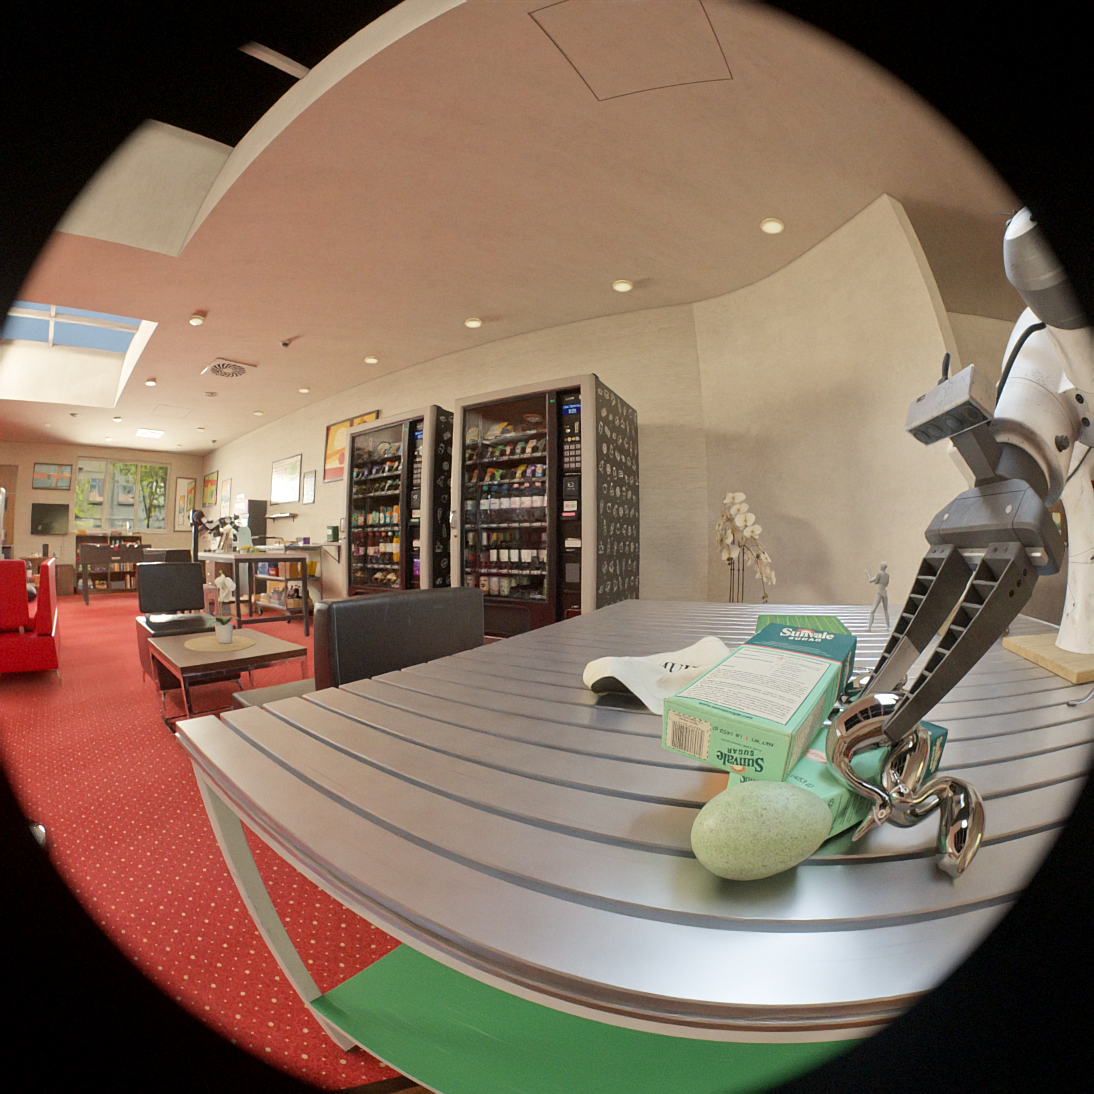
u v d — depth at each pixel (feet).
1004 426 0.581
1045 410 0.469
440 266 8.721
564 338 11.940
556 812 0.920
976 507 0.645
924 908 0.346
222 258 6.454
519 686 1.926
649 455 10.878
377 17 3.161
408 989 1.329
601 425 8.368
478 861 0.726
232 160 5.204
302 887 2.673
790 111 3.325
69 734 3.402
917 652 0.726
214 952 1.484
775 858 0.540
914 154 2.983
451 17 2.203
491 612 9.144
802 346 7.789
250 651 5.316
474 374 13.388
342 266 8.112
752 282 8.737
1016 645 1.450
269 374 13.707
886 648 0.781
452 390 13.791
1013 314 5.554
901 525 5.770
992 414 0.505
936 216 4.135
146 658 6.054
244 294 8.206
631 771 1.119
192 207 5.520
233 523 12.239
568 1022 1.182
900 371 5.392
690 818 0.856
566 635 3.098
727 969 0.390
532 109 4.185
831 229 5.955
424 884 0.631
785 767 0.706
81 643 7.780
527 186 6.131
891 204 4.277
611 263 8.716
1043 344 0.470
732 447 9.739
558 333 12.027
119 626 10.817
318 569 17.166
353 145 4.458
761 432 9.112
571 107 4.133
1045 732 0.643
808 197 5.251
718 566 10.036
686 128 4.325
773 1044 0.784
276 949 1.044
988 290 5.331
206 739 1.031
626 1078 0.778
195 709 6.031
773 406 8.783
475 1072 0.821
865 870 0.520
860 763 0.722
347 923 2.373
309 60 3.826
